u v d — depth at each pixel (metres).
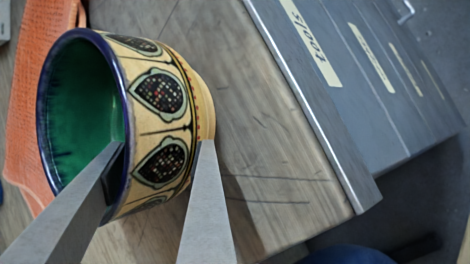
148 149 0.150
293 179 0.175
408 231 1.001
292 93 0.172
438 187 0.931
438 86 0.689
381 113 0.308
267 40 0.175
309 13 0.297
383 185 1.028
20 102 0.318
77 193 0.134
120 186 0.149
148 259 0.258
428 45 0.884
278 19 0.192
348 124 0.242
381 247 1.059
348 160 0.172
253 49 0.176
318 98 0.179
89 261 0.314
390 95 0.360
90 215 0.136
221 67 0.190
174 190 0.181
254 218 0.193
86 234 0.132
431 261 0.970
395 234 1.027
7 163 0.355
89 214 0.135
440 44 0.864
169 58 0.168
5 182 0.428
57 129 0.200
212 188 0.135
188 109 0.166
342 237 1.134
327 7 0.348
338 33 0.329
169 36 0.210
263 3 0.188
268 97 0.176
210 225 0.116
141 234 0.258
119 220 0.273
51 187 0.192
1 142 0.417
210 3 0.188
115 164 0.159
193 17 0.196
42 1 0.272
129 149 0.142
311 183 0.169
